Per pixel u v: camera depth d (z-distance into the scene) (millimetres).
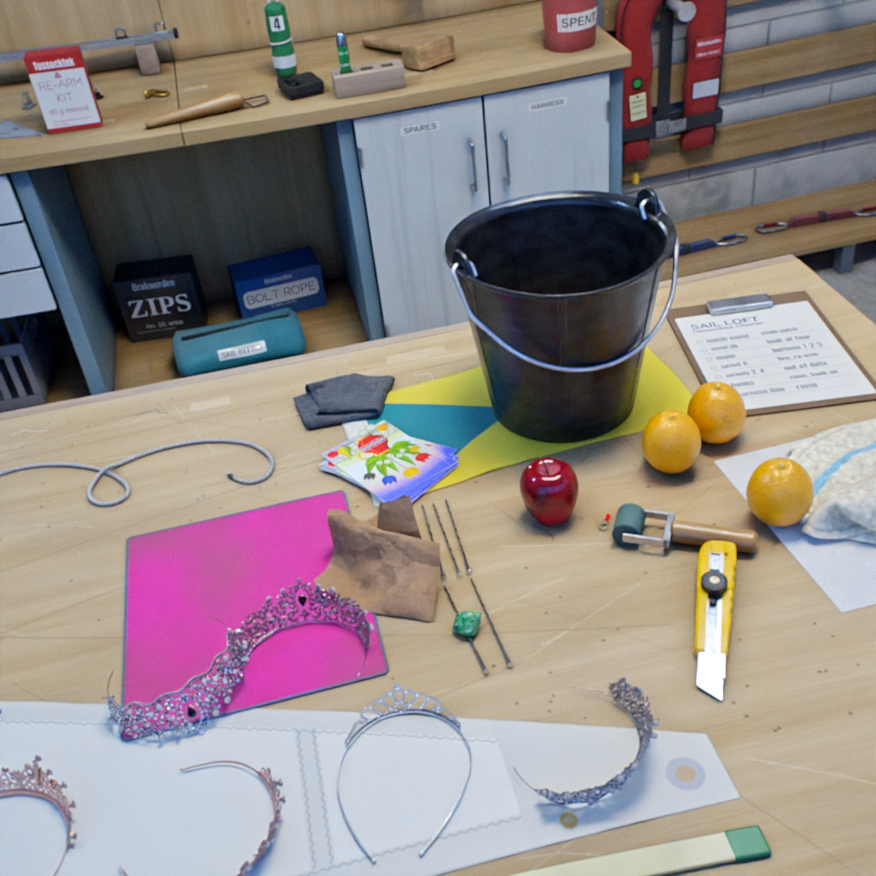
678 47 3312
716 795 1055
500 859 1023
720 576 1241
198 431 1648
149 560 1413
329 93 2675
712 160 3511
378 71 2618
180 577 1379
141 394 1750
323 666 1232
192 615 1321
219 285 3389
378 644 1250
